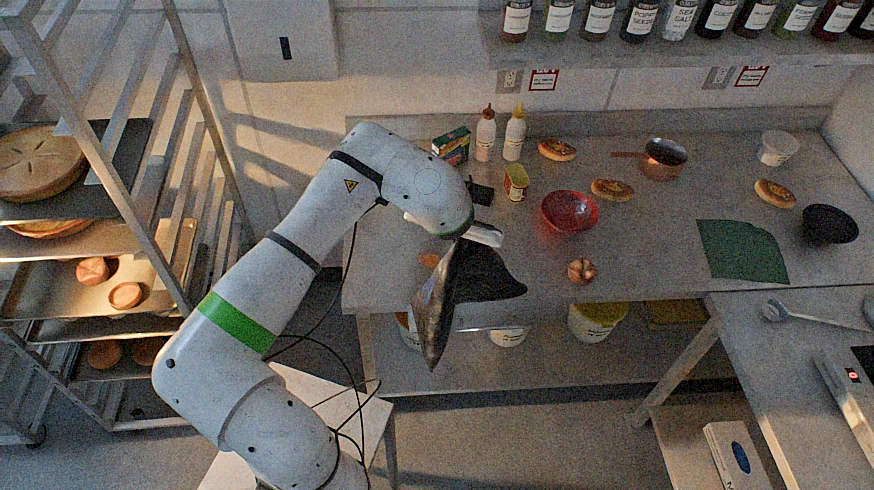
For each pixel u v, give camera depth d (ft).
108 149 3.750
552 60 4.871
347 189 2.882
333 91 5.977
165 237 5.479
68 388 5.777
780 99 6.510
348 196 2.885
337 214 2.873
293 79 5.431
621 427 7.336
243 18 4.856
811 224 5.635
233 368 2.522
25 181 3.983
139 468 6.833
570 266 5.252
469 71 5.906
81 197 4.112
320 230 2.841
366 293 5.126
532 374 6.999
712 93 6.369
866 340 4.966
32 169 4.054
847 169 6.425
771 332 4.989
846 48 5.103
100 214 3.920
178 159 6.555
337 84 5.913
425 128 6.361
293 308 2.803
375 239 5.533
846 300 5.234
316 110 6.154
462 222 3.159
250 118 6.173
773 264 5.470
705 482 6.232
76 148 4.231
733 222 5.805
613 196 5.880
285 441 2.348
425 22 5.437
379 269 5.302
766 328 5.014
